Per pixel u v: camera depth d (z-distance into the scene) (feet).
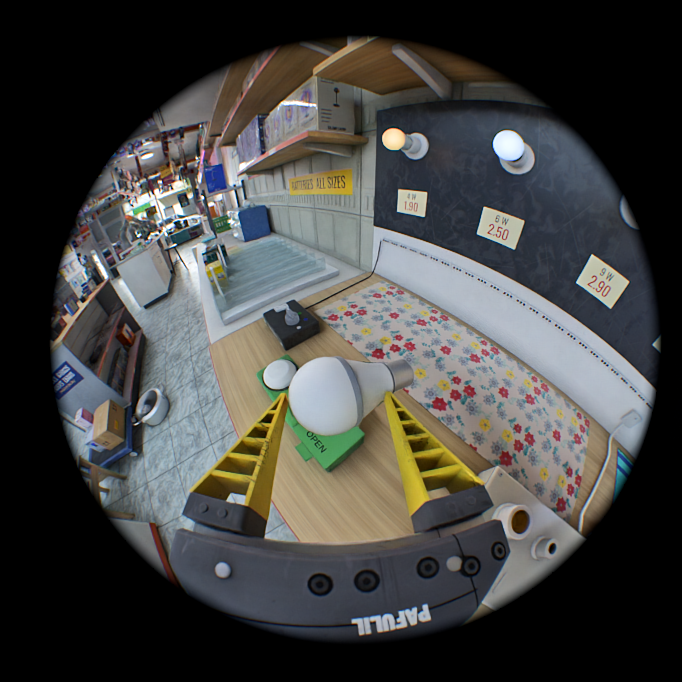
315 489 0.705
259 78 0.811
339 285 1.892
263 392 1.052
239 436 0.854
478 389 1.050
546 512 0.399
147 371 4.401
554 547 0.255
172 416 3.518
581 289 0.665
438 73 0.434
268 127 1.358
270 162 1.899
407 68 0.456
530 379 1.071
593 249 0.518
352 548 0.173
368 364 0.492
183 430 3.327
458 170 0.896
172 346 5.239
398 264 1.778
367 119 1.083
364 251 2.098
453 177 0.951
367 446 0.855
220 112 1.947
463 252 1.216
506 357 1.224
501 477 0.563
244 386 1.073
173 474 2.566
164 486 2.320
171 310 6.866
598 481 0.452
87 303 2.297
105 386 2.419
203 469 2.813
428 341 1.342
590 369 0.747
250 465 0.277
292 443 0.854
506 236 0.916
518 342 1.178
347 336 1.375
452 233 1.202
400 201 1.366
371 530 0.580
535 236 0.771
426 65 0.380
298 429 0.779
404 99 0.787
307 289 1.971
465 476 0.250
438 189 1.082
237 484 0.238
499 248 0.994
